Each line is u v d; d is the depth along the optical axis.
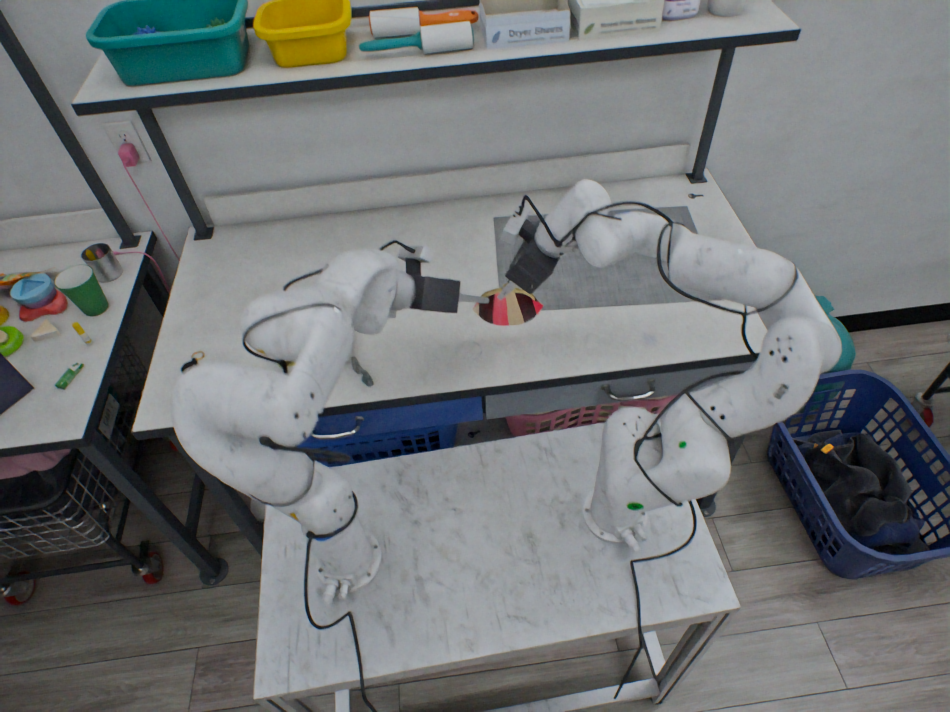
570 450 1.364
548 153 1.756
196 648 1.872
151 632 1.908
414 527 1.266
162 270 1.897
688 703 1.721
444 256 1.646
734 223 1.678
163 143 1.528
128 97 1.230
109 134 1.557
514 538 1.242
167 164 1.569
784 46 1.605
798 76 1.673
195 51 1.214
